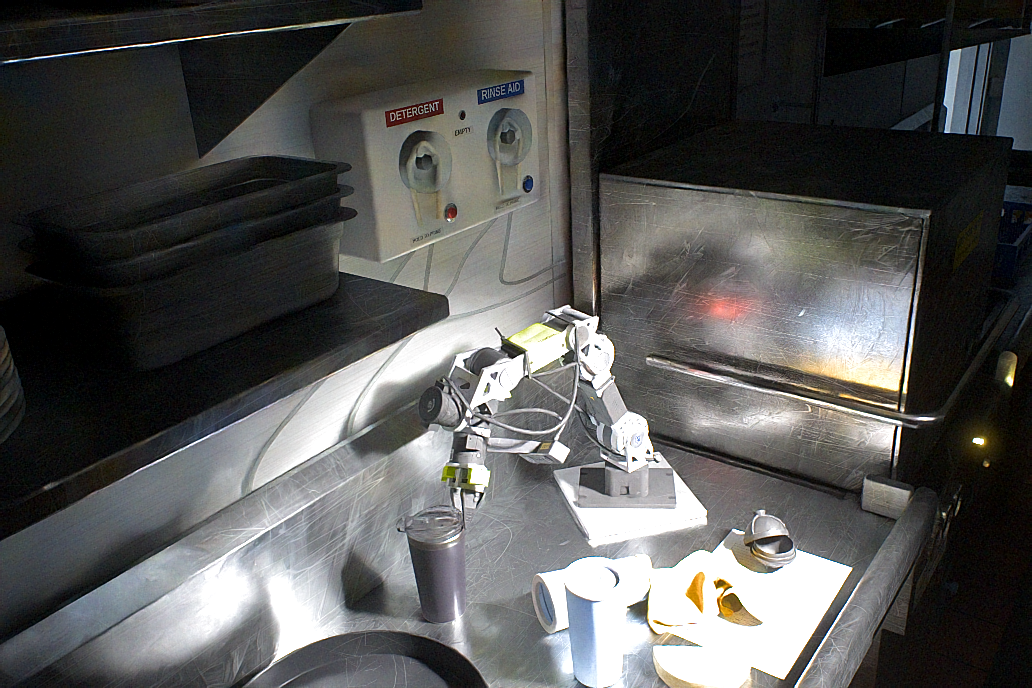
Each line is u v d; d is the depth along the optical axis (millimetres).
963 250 1702
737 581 1423
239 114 1091
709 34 2064
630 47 1808
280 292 1000
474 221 1457
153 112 1112
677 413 1880
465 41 1532
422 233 1364
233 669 1306
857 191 1562
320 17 838
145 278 858
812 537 1588
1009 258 2663
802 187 1605
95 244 828
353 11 868
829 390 1656
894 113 3612
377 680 1290
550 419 1861
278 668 1285
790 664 1314
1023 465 3342
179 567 1212
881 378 1589
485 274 1706
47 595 1129
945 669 2448
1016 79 4698
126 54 1070
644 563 1462
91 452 764
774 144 1943
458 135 1384
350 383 1479
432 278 1588
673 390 1866
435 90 1352
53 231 834
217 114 1116
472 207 1446
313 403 1422
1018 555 2870
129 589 1164
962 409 2028
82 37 670
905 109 3725
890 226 1488
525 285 1818
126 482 1186
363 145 1244
